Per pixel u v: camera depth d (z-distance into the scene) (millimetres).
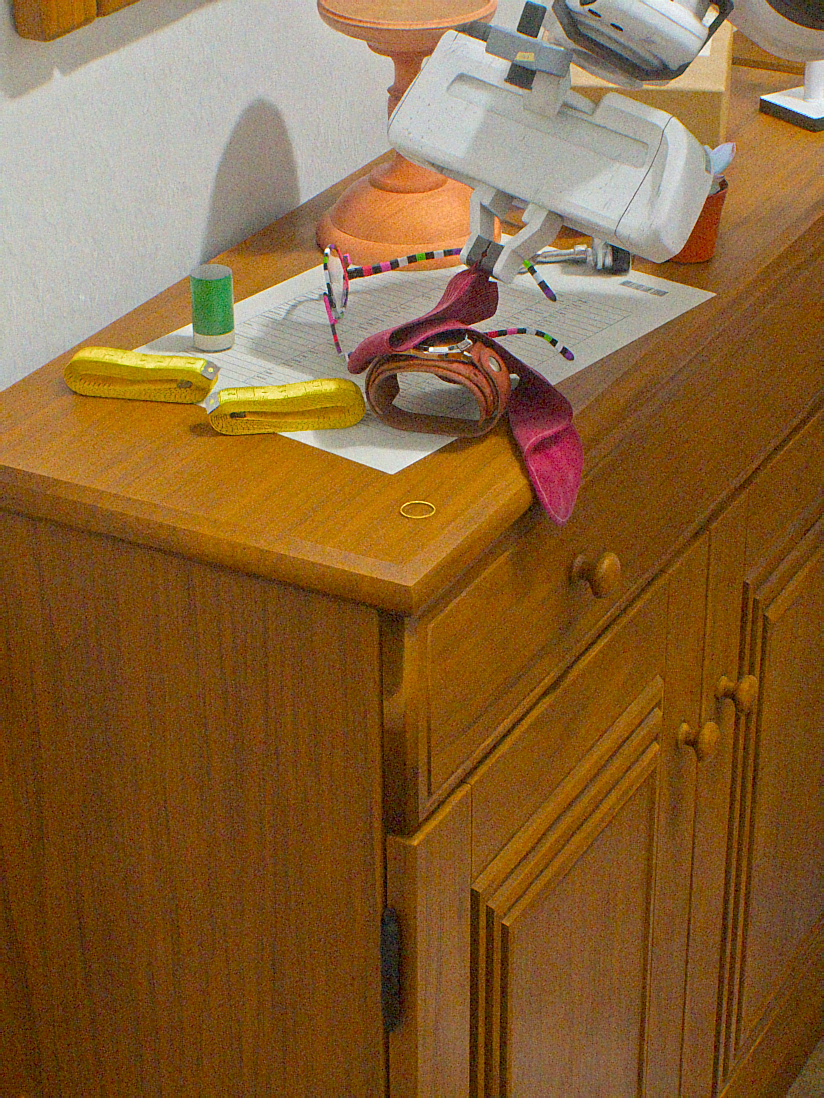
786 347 1873
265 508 1448
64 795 1598
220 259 1773
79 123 1629
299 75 1857
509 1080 1669
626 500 1655
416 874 1491
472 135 1526
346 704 1456
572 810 1683
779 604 1961
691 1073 2066
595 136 1492
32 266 1618
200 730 1519
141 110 1687
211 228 1797
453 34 1568
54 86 1596
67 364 1621
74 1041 1693
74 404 1570
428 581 1396
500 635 1522
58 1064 1711
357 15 1708
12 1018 1713
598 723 1701
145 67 1680
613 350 1635
